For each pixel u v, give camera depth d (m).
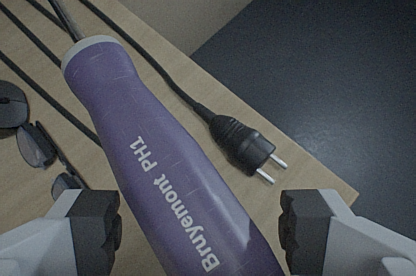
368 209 1.155
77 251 0.090
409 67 1.375
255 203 0.333
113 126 0.101
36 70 0.376
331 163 1.209
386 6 1.487
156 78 0.379
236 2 1.354
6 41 0.388
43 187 0.329
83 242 0.090
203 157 0.103
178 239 0.088
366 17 1.460
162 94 0.372
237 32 1.401
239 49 1.370
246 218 0.096
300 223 0.089
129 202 0.101
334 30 1.426
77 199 0.095
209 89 0.377
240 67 1.339
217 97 0.374
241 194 0.336
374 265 0.079
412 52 1.403
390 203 1.166
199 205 0.090
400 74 1.361
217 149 0.352
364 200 1.165
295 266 0.093
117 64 0.110
